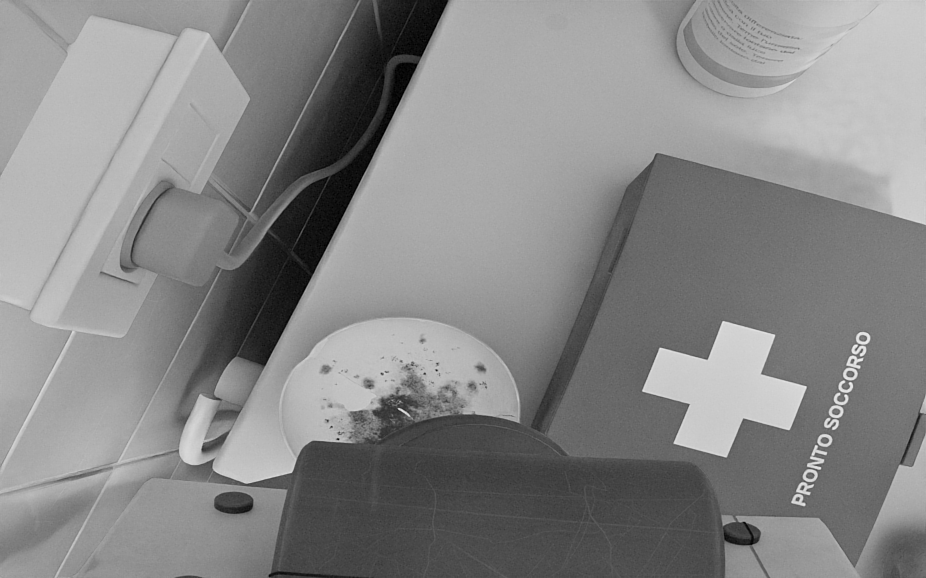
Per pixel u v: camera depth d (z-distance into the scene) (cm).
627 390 48.1
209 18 43.4
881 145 54.3
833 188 54.6
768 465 45.7
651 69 58.4
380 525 13.0
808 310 46.7
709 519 12.3
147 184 33.3
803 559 13.8
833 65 55.8
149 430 68.6
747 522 15.2
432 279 59.1
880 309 45.8
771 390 46.3
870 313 45.9
